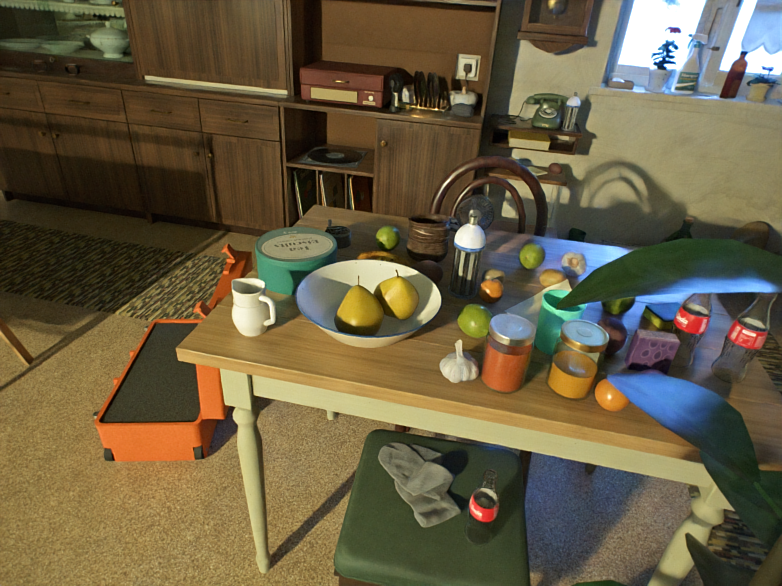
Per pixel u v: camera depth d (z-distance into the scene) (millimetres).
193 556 1317
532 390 828
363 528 963
